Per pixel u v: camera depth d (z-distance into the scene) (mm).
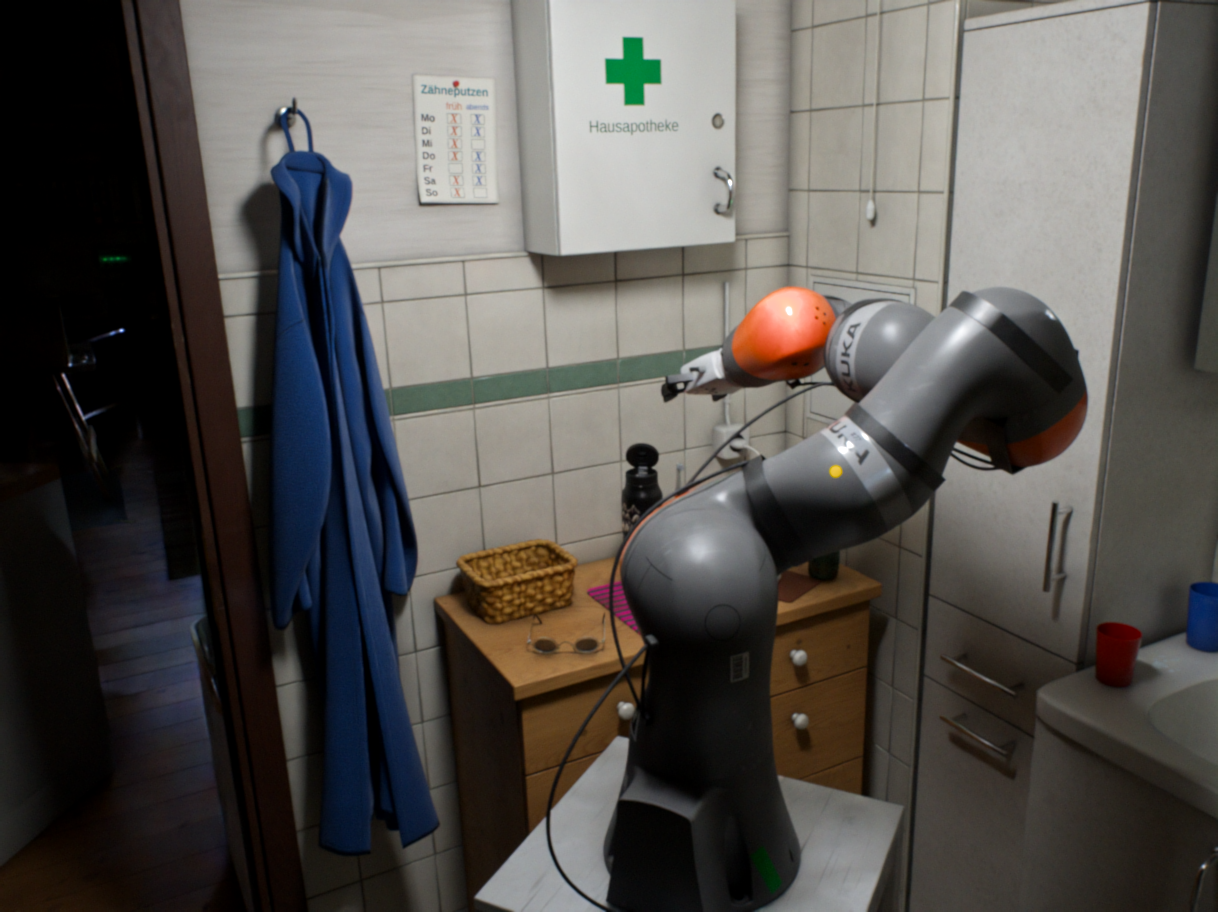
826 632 1912
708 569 1052
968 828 1930
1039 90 1535
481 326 1851
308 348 1577
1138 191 1442
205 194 1576
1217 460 1693
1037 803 1615
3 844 2562
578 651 1690
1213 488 1707
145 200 1573
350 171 1685
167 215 1561
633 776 1178
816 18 1944
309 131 1557
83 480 5788
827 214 2007
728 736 1109
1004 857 1858
